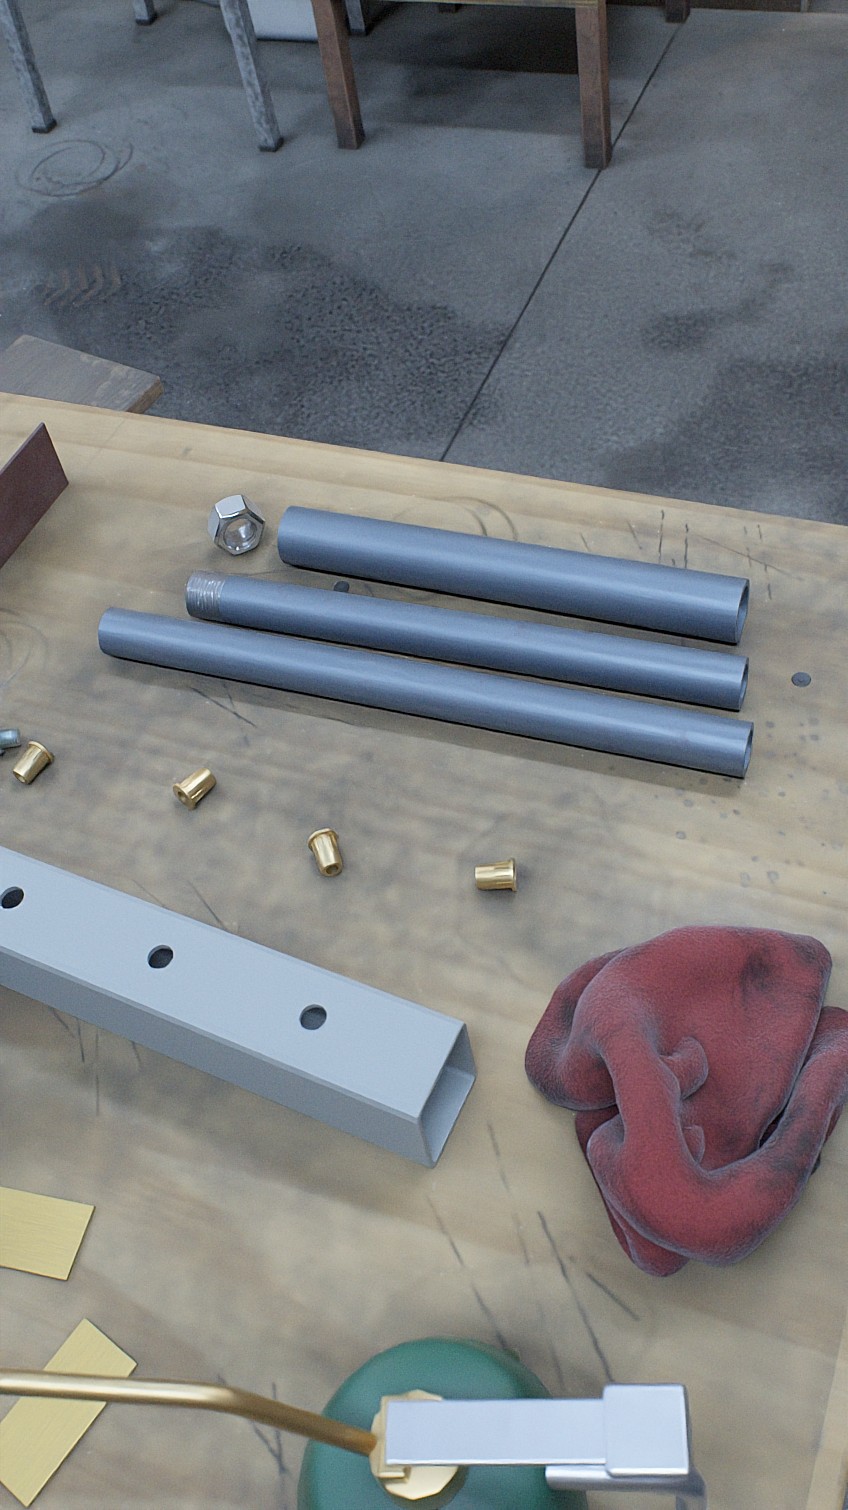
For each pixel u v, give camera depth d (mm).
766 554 657
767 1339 449
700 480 1894
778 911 542
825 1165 480
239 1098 526
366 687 620
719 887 552
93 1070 541
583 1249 474
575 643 612
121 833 610
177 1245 494
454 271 2272
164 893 588
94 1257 496
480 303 2209
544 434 1996
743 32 2610
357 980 549
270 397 2138
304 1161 507
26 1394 323
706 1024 494
